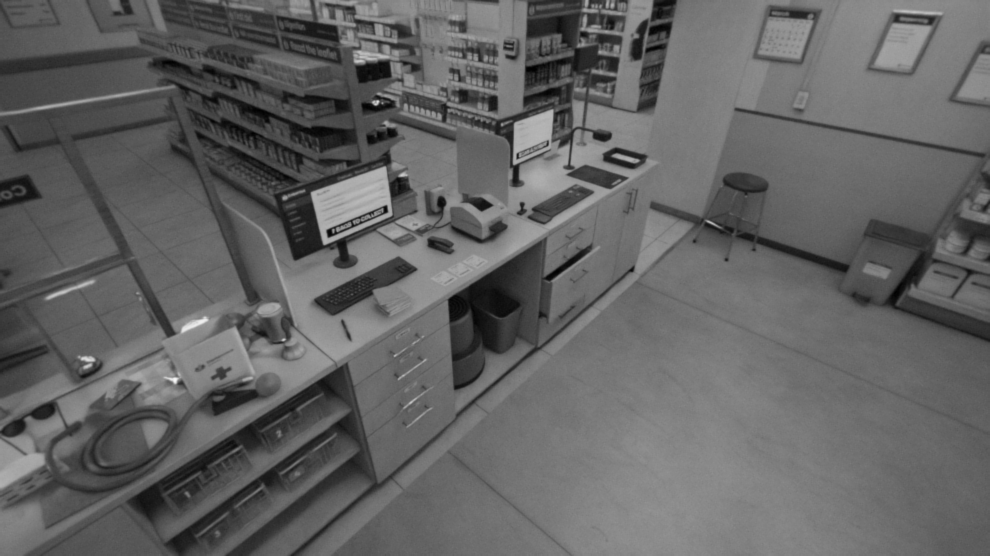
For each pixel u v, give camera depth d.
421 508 2.135
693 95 3.895
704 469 2.303
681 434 2.468
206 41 4.804
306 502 2.033
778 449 2.398
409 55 6.416
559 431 2.479
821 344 3.037
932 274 3.138
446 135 6.241
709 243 4.068
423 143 6.089
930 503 2.168
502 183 2.398
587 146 3.381
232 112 4.336
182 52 4.516
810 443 2.428
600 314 3.272
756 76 3.538
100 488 1.209
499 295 2.801
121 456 1.307
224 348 1.434
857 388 2.734
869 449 2.401
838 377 2.803
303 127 3.875
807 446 2.413
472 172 2.512
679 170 4.254
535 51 5.057
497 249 2.223
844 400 2.661
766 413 2.583
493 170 2.400
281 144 4.108
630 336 3.088
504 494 2.192
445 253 2.191
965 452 2.390
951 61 2.833
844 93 3.235
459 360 2.461
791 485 2.237
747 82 3.594
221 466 1.620
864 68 3.110
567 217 2.490
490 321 2.658
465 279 2.021
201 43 4.578
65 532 1.150
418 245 2.248
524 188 2.786
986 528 2.076
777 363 2.895
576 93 7.815
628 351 2.973
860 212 3.475
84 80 5.939
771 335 3.104
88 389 1.509
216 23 4.474
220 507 1.757
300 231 1.811
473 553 1.978
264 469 1.615
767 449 2.397
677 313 3.286
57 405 1.408
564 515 2.112
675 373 2.822
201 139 5.227
